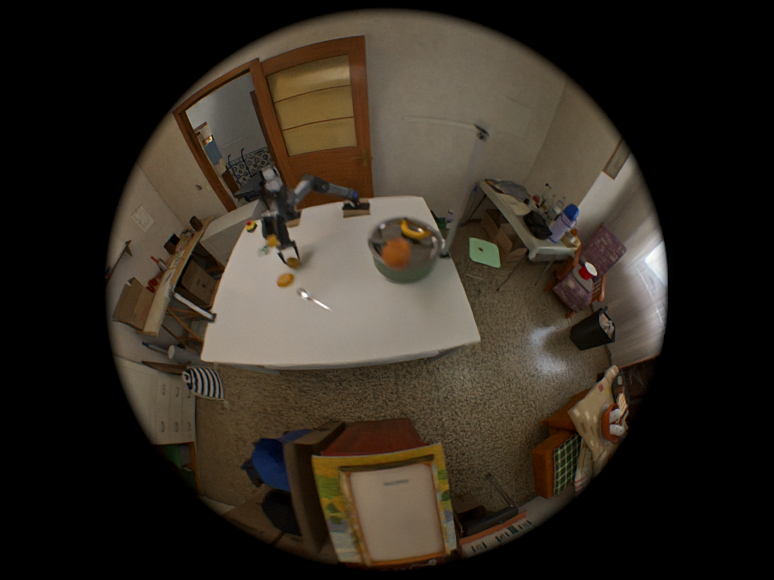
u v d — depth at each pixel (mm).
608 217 1076
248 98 1298
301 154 1221
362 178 1491
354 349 669
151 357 819
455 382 1319
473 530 348
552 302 1663
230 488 633
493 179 1601
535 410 1094
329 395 1277
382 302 771
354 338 691
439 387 1306
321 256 909
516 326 1543
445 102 979
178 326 1334
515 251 1590
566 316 1525
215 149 2512
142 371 516
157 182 771
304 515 383
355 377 1361
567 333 1446
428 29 387
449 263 877
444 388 1300
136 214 627
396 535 277
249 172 2368
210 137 3308
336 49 474
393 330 707
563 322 1520
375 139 1295
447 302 767
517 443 963
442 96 931
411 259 751
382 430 869
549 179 1292
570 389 1119
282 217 569
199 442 818
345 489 390
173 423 634
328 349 667
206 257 1849
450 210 2035
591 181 785
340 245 946
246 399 1185
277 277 846
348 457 504
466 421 1141
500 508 619
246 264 903
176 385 859
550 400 1112
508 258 1732
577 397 924
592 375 1128
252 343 664
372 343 681
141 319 675
